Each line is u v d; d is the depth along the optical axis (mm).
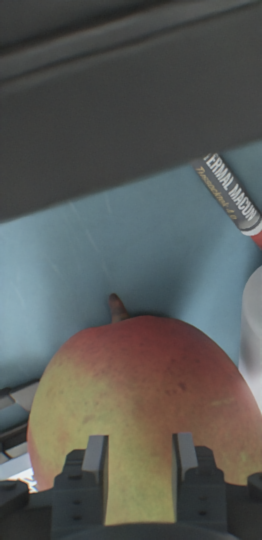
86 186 95
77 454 245
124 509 274
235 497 214
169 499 274
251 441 300
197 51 88
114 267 342
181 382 294
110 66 86
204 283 362
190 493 192
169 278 354
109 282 347
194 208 333
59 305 348
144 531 126
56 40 83
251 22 87
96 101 88
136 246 338
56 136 90
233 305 376
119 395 287
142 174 96
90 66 86
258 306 329
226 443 289
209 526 168
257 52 90
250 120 95
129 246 337
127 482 275
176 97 91
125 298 355
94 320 359
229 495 216
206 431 287
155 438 279
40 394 312
